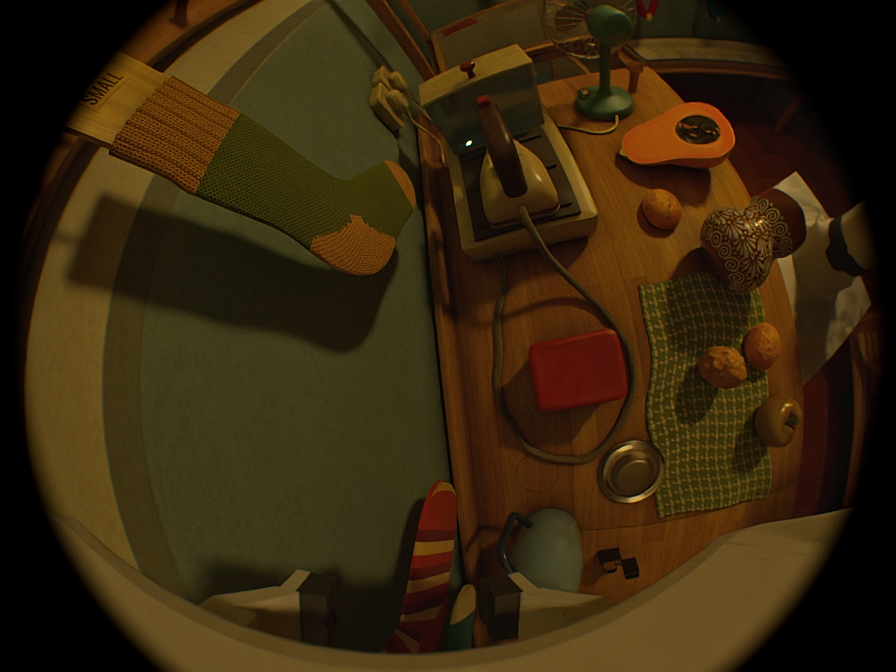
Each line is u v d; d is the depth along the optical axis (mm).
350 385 232
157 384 82
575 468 337
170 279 94
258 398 145
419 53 381
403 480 273
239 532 101
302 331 191
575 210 297
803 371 181
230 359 130
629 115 317
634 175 321
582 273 362
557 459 343
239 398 131
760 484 173
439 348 398
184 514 75
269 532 120
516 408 392
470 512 371
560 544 245
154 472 68
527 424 381
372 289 287
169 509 68
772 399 172
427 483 317
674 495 253
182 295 102
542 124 332
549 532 271
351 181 174
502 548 228
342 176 254
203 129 62
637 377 311
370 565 188
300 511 149
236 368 133
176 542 63
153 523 56
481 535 388
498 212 306
